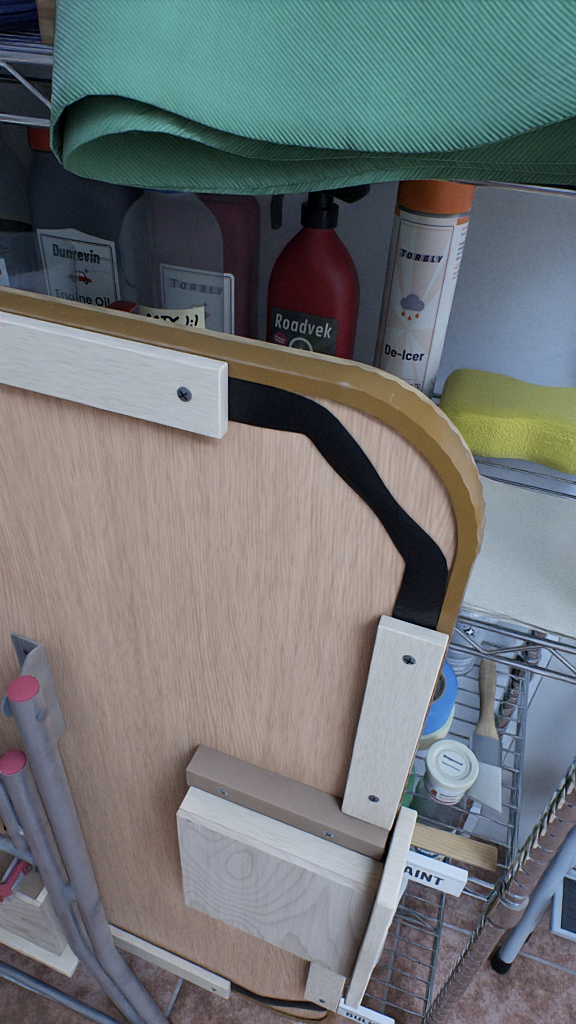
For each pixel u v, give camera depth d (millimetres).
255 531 394
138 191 767
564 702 1026
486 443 616
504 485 591
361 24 272
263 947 774
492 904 673
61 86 272
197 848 555
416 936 1171
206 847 548
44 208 659
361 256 728
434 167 288
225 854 543
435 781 706
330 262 608
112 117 276
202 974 885
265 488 372
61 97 271
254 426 351
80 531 454
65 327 352
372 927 493
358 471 340
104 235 655
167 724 560
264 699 489
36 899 832
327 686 454
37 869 738
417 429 314
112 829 734
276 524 385
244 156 301
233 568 420
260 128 282
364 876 504
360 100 276
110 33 265
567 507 571
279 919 579
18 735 680
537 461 624
